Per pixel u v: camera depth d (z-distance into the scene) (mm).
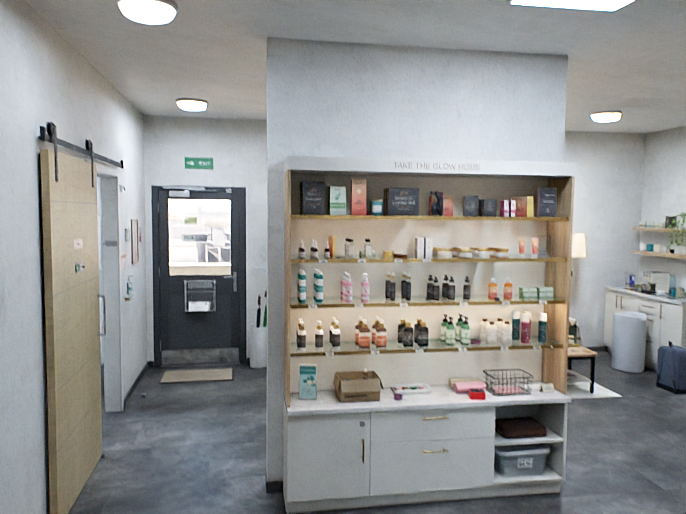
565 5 2941
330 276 3715
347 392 3534
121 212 5321
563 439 3761
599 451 4502
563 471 3778
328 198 3573
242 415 5187
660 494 3834
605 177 7587
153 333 6741
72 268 3569
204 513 3515
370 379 3551
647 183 7607
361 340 3585
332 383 3773
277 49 3575
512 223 3905
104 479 3949
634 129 7277
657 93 5124
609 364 7110
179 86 5005
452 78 3784
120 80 4811
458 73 3788
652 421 5176
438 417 3576
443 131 3801
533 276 3962
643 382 6370
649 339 6865
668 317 6562
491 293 3711
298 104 3624
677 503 3721
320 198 3474
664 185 7306
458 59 3781
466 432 3616
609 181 7601
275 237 3663
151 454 4351
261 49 3829
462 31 3410
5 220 2727
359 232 3725
